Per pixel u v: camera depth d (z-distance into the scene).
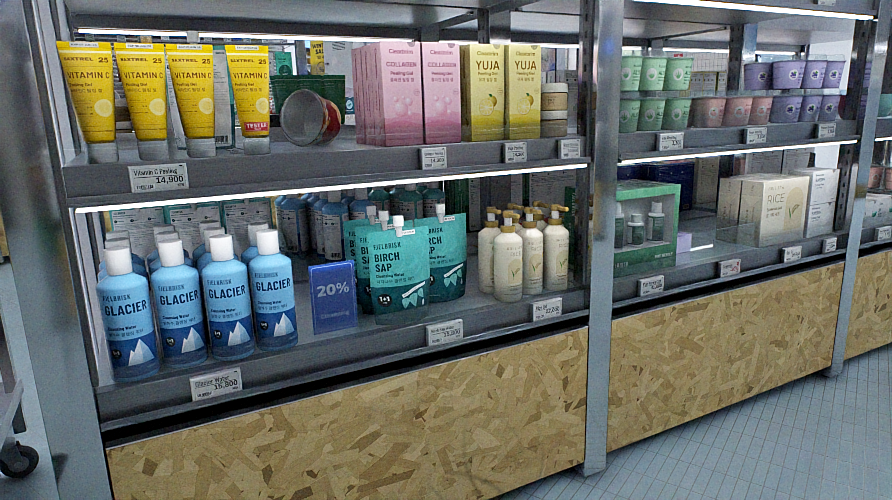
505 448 1.152
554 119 1.161
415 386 1.024
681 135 1.227
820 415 1.523
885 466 1.306
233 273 0.868
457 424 1.084
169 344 0.859
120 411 0.816
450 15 1.470
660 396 1.350
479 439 1.116
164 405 0.843
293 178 0.870
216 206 1.376
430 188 1.610
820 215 1.591
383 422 1.007
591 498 1.226
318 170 0.885
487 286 1.177
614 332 1.237
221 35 1.469
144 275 0.890
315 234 1.535
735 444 1.405
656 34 1.997
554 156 1.093
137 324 0.819
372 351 0.988
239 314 0.884
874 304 1.748
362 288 1.069
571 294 1.179
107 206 0.751
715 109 1.324
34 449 1.363
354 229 1.045
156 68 0.790
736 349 1.457
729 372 1.462
